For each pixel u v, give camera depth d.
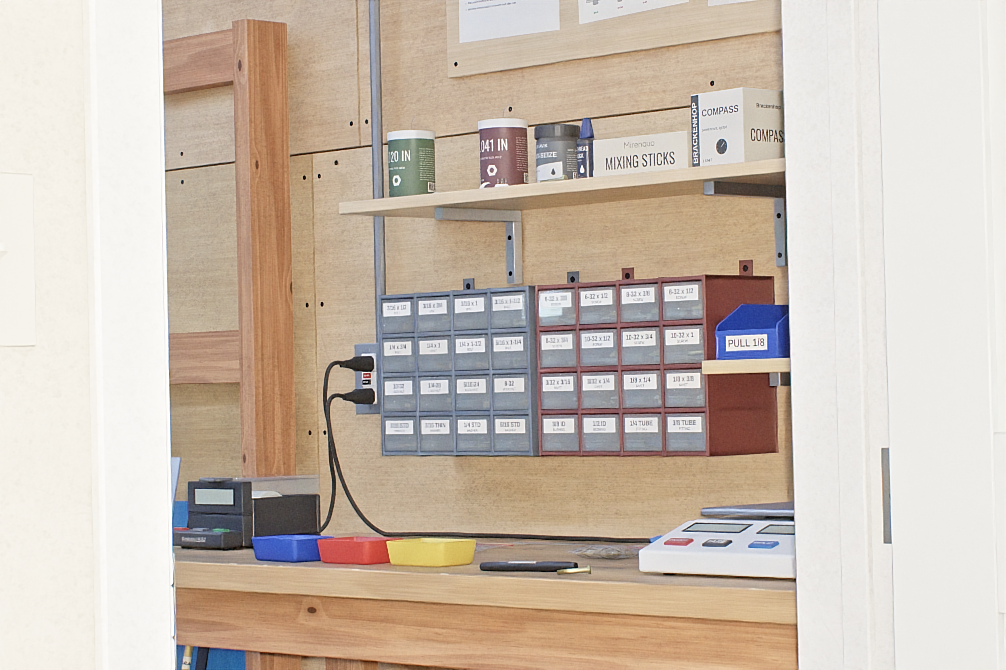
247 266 4.253
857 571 2.423
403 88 4.150
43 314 1.708
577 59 3.870
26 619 1.690
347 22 4.243
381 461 4.187
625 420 3.609
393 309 3.943
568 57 3.880
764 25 3.615
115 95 1.738
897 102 2.345
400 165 3.957
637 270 3.797
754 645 2.958
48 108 1.716
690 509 3.725
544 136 3.760
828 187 2.461
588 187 3.591
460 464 4.059
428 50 4.109
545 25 3.913
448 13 4.062
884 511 2.413
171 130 4.571
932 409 2.319
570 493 3.892
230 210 4.455
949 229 2.307
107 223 1.730
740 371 3.400
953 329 2.305
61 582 1.711
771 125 3.490
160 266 1.761
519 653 3.223
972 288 2.291
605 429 3.635
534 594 3.109
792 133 2.491
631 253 3.805
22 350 1.695
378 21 4.155
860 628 2.421
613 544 3.731
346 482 4.247
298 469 4.330
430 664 3.336
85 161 1.732
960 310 2.300
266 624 3.567
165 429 1.759
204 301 4.506
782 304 3.606
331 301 4.273
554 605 3.085
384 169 4.182
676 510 3.744
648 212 3.781
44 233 1.710
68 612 1.714
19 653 1.686
